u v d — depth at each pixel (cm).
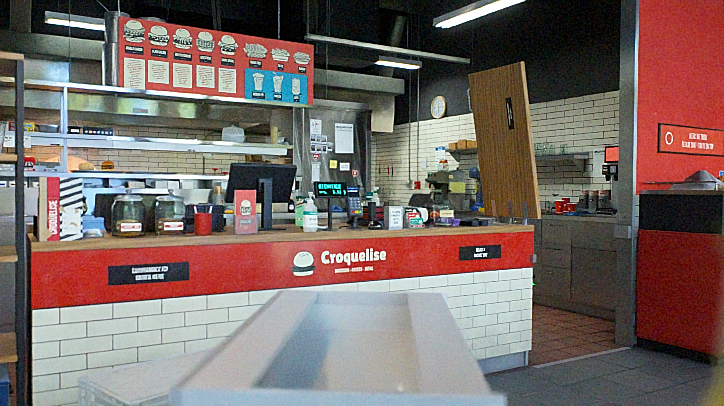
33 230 259.5
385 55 804.9
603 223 520.3
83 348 244.3
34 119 702.6
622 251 435.9
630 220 430.3
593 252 528.9
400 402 88.9
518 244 371.4
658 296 415.2
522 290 374.4
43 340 236.8
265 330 128.6
